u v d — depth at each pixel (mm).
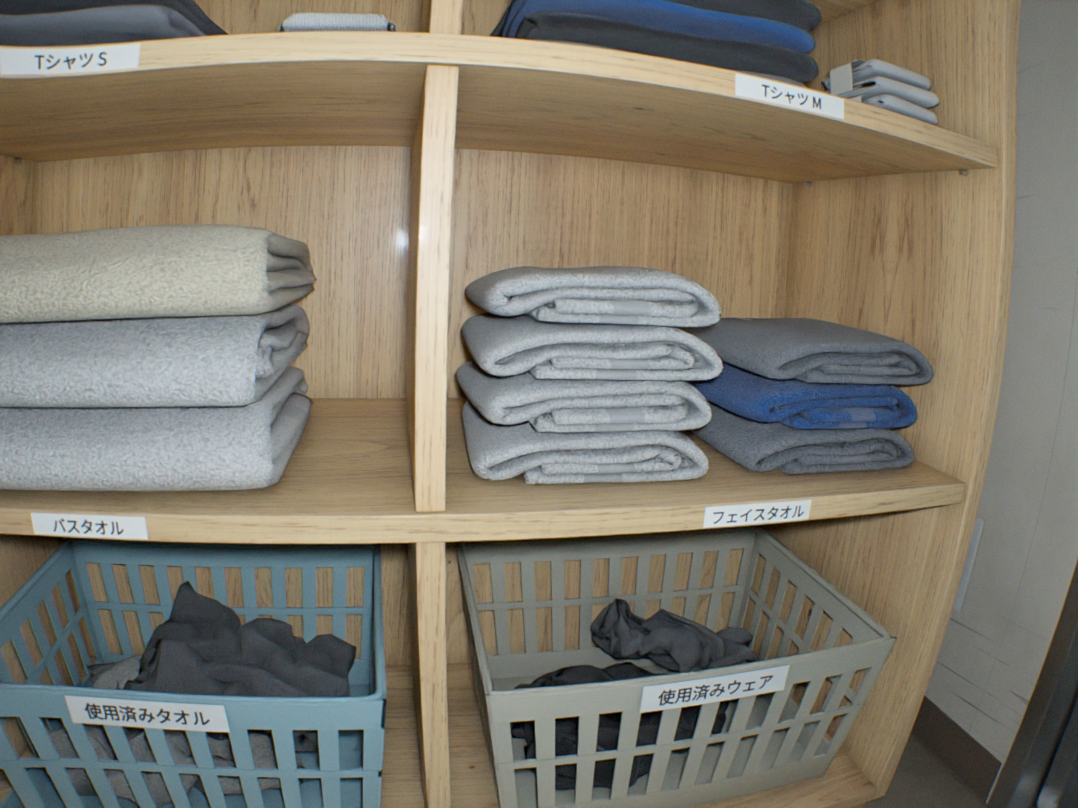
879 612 603
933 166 494
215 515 378
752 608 858
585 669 698
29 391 351
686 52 428
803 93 393
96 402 367
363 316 693
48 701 395
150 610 671
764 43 439
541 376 444
